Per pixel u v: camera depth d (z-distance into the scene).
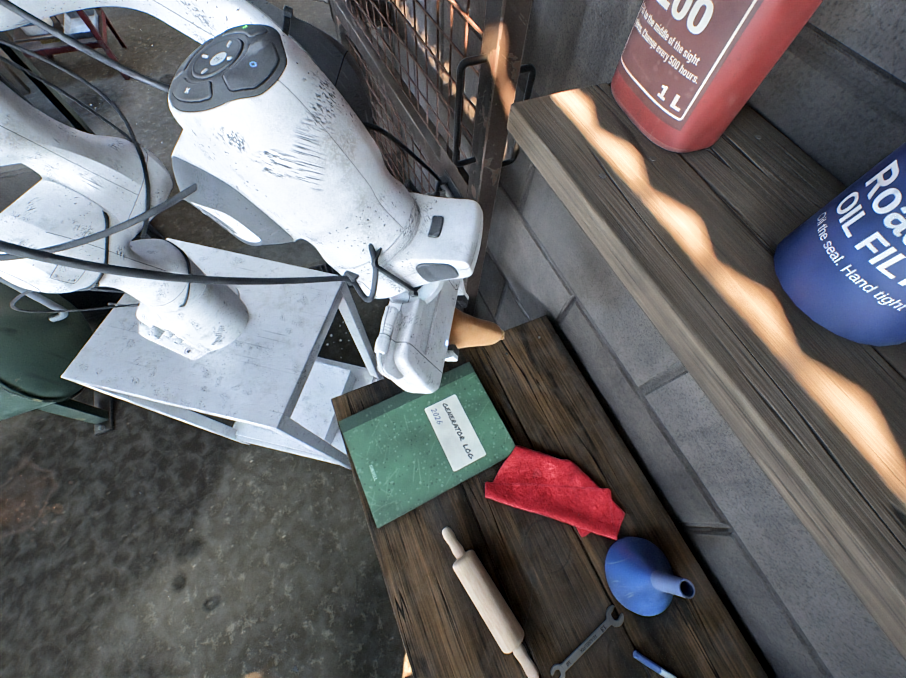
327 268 1.913
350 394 0.722
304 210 0.226
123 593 1.222
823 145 0.308
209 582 1.250
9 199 1.150
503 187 0.867
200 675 1.143
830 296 0.217
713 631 0.585
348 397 0.719
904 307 0.195
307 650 1.185
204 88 0.181
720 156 0.305
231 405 0.739
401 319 0.333
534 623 0.576
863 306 0.207
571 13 0.503
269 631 1.201
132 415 1.480
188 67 0.194
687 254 0.254
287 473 1.418
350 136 0.219
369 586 1.272
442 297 0.378
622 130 0.312
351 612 1.236
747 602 0.582
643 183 0.284
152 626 1.189
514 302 1.029
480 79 0.497
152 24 2.752
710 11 0.232
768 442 0.203
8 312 1.046
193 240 1.885
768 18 0.217
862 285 0.201
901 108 0.266
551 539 0.630
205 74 0.185
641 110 0.301
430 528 0.626
